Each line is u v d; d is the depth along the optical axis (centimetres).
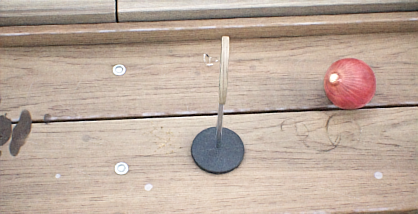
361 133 127.6
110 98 129.3
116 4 136.8
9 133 125.6
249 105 129.5
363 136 127.3
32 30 131.6
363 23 134.8
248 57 134.0
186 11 132.4
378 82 132.3
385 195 122.4
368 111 129.6
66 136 125.7
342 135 127.3
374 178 123.8
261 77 132.1
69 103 128.7
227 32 134.2
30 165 123.1
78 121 127.3
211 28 133.2
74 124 126.8
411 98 131.0
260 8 133.1
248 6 132.8
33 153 124.1
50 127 126.4
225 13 133.4
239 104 129.5
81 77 131.1
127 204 120.5
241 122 127.9
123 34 132.9
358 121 128.6
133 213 119.8
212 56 133.9
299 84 131.7
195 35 134.3
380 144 126.7
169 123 127.4
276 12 134.1
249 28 133.8
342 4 133.8
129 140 125.7
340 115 129.1
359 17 134.8
